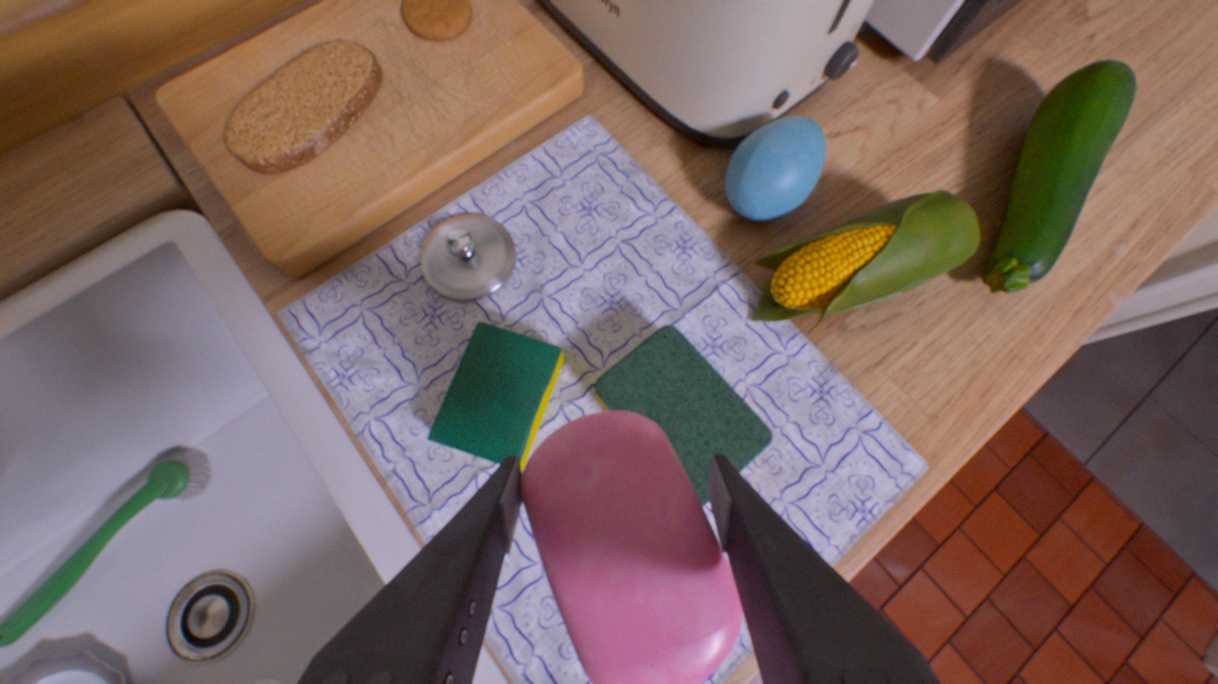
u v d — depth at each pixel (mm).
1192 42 383
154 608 466
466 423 261
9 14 293
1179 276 663
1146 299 720
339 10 349
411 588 98
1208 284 650
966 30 318
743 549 116
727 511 129
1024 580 1105
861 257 260
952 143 350
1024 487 1165
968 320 310
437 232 313
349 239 311
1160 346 1277
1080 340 307
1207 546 1133
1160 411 1226
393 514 279
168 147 338
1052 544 1128
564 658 250
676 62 295
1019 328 309
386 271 312
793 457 282
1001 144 351
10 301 313
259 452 511
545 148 342
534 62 338
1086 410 1223
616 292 310
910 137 351
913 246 259
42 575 473
